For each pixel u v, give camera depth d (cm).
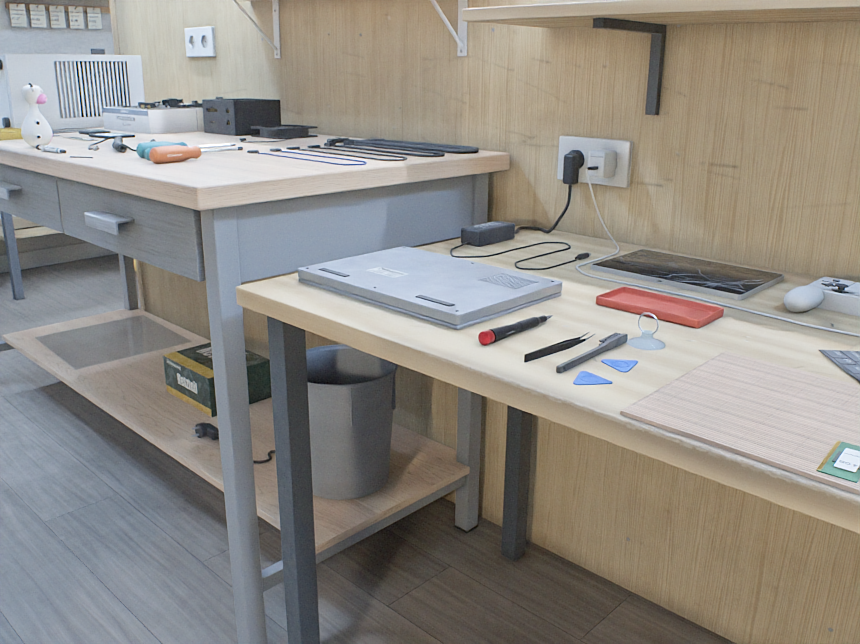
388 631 149.6
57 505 191.0
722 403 72.2
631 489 156.1
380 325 94.7
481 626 151.2
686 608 152.9
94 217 136.1
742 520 140.3
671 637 148.3
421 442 187.8
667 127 134.1
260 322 239.9
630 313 100.4
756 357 85.2
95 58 215.4
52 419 238.2
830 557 130.1
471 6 157.6
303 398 116.0
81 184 145.3
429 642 146.8
